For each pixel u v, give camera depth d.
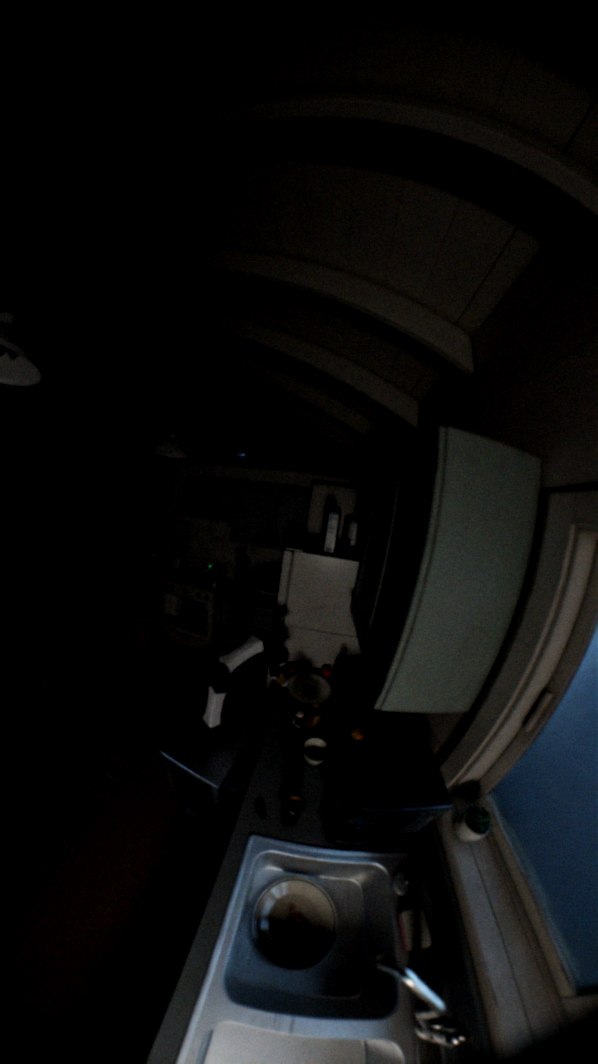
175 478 2.897
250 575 2.833
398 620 0.490
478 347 0.530
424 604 0.431
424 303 0.556
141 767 0.933
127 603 3.136
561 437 0.275
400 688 0.460
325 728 0.757
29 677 1.152
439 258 0.350
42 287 0.938
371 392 1.235
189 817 0.717
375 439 1.856
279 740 0.734
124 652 2.039
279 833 0.365
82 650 1.802
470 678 0.425
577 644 0.236
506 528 0.379
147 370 3.288
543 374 0.288
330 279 0.616
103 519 3.248
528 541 0.369
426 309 0.570
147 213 0.427
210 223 0.499
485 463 0.373
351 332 0.971
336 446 3.136
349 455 3.120
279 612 1.288
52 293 1.084
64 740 0.847
